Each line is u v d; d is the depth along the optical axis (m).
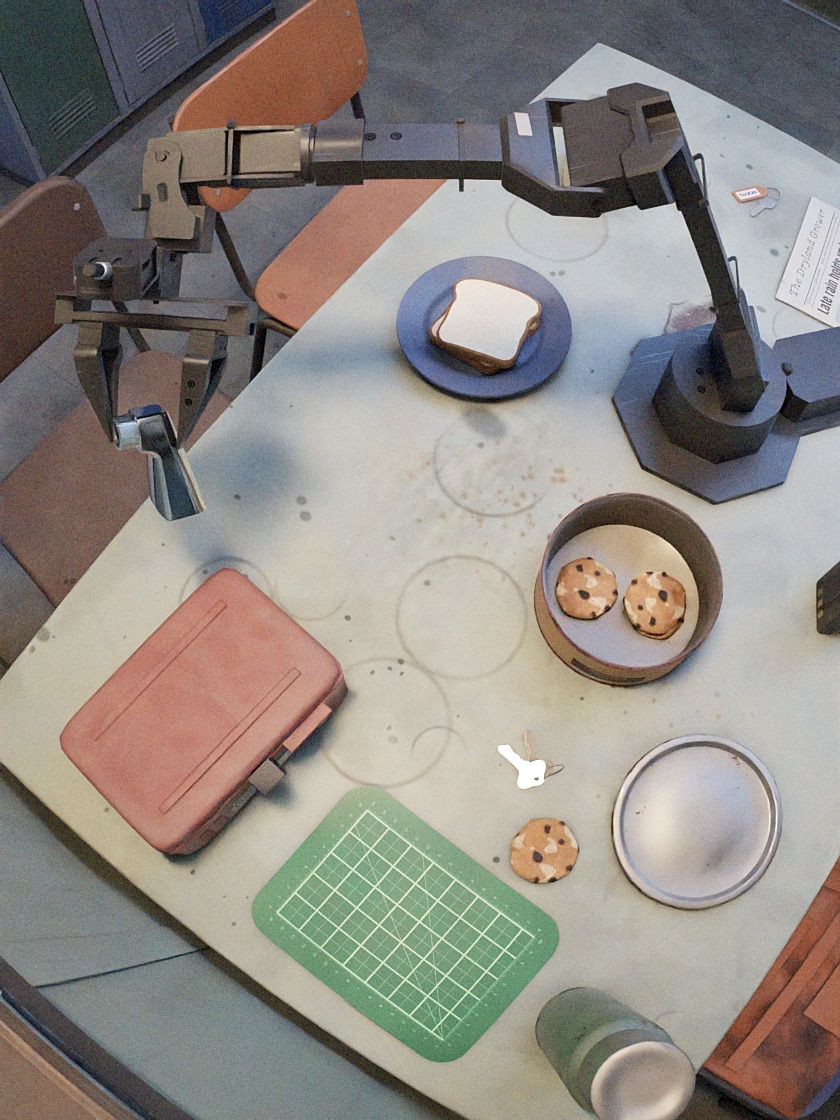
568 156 0.582
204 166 0.582
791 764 0.795
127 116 2.094
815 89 2.186
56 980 0.443
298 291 1.357
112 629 0.860
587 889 0.760
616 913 0.750
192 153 0.579
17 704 0.832
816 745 0.801
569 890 0.760
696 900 0.742
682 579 0.864
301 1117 0.495
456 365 0.957
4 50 1.591
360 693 0.834
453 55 2.211
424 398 0.948
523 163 0.572
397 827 0.783
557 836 0.770
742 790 0.783
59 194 0.998
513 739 0.814
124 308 1.256
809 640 0.840
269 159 0.588
